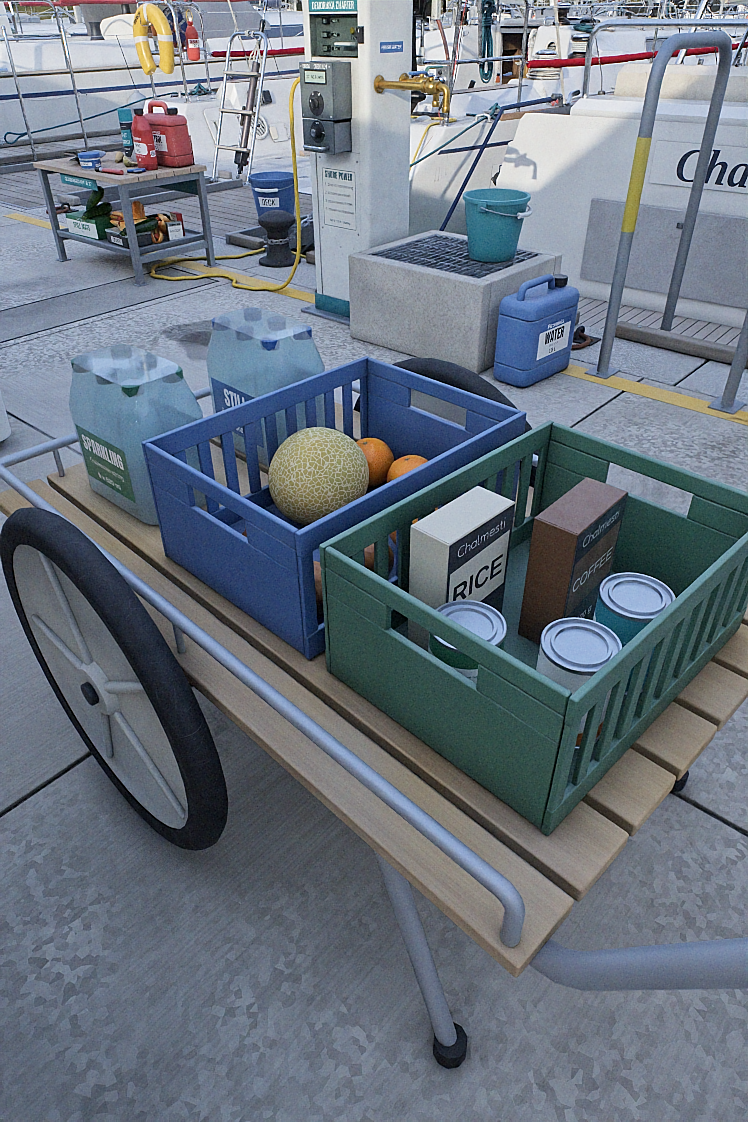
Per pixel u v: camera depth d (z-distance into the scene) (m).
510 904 0.571
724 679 0.838
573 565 0.788
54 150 6.564
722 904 1.020
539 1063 0.867
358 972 0.951
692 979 0.480
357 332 2.792
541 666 0.722
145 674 0.793
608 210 3.388
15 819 1.138
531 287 2.311
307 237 4.393
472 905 0.628
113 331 2.906
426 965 0.812
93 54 8.353
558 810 0.662
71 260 3.764
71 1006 0.922
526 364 2.375
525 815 0.684
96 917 1.013
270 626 0.894
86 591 0.810
